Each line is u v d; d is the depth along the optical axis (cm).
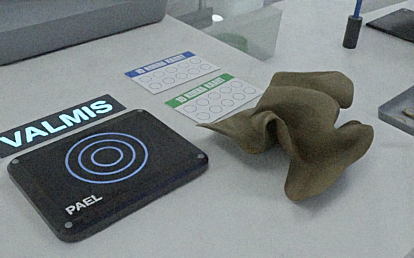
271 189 35.5
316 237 31.7
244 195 34.8
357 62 87.6
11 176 34.3
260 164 37.9
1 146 38.5
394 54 91.0
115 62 51.6
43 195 32.3
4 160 37.1
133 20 58.2
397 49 93.0
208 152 38.9
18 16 60.9
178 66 51.1
